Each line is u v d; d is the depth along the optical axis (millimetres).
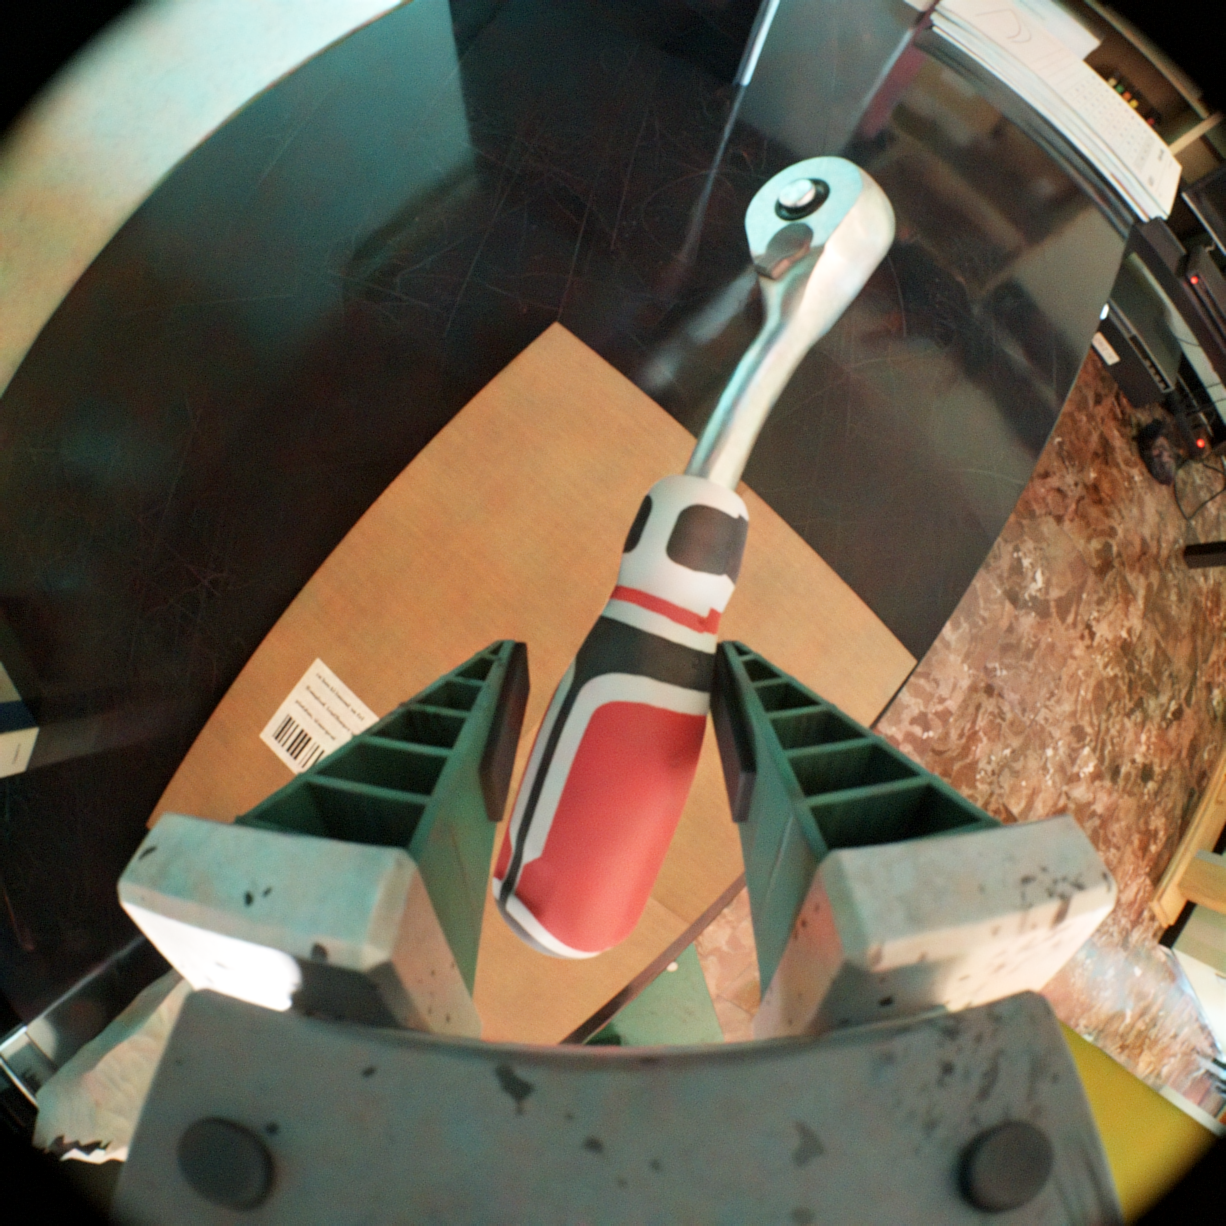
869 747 65
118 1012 227
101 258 227
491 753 73
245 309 240
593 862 78
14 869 220
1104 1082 699
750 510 258
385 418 248
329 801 57
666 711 80
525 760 249
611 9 238
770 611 259
